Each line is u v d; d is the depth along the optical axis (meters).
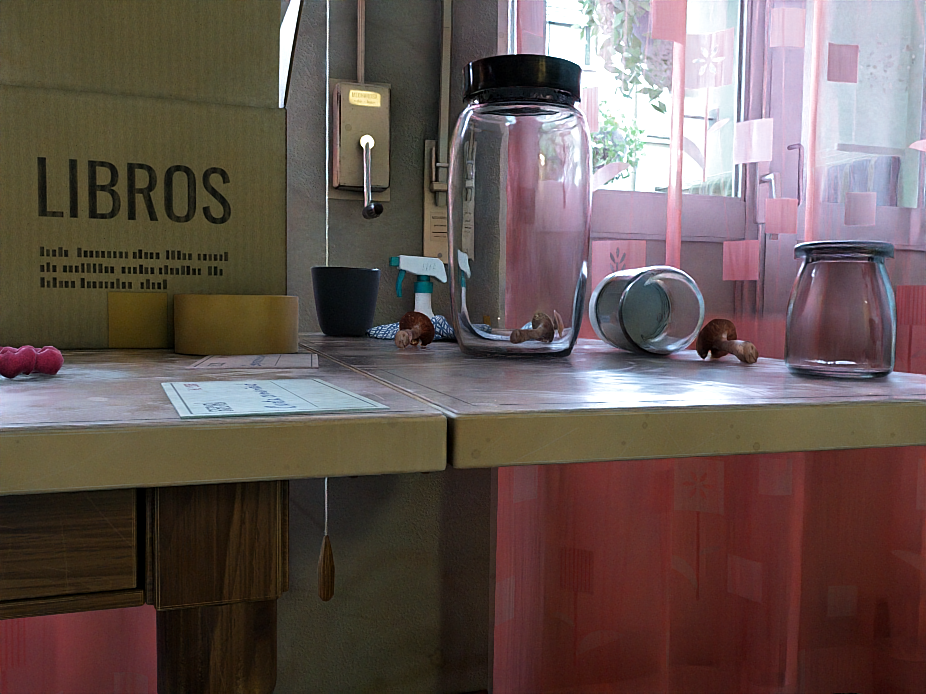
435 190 1.402
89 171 0.695
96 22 0.680
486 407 0.359
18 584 0.374
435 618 1.476
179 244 0.721
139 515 0.440
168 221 0.717
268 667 0.424
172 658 0.407
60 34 0.674
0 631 1.053
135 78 0.699
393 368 0.551
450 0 1.379
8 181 0.675
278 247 0.750
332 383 0.448
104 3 0.679
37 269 0.686
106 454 0.299
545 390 0.430
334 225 1.375
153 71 0.703
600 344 0.924
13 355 0.437
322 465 0.324
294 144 1.346
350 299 0.999
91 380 0.448
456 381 0.470
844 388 0.469
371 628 1.439
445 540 1.472
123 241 0.706
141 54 0.697
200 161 0.723
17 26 0.663
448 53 1.386
